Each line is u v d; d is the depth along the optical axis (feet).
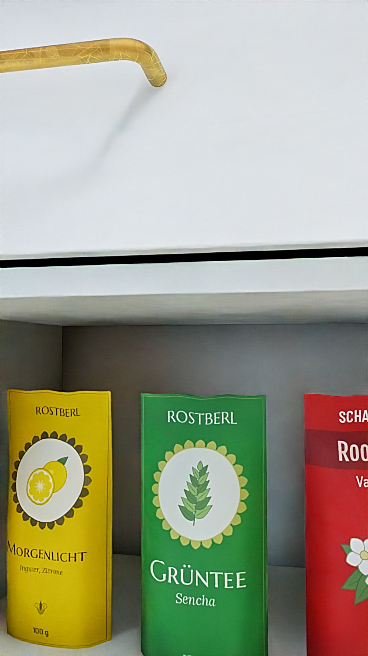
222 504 1.436
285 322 2.094
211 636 1.413
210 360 2.242
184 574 1.434
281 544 2.158
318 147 0.929
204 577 1.420
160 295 1.058
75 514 1.570
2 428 1.883
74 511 1.572
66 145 1.018
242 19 0.963
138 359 2.301
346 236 0.914
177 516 1.458
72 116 1.018
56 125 1.023
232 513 1.429
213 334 2.245
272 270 0.997
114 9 1.011
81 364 2.349
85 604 1.558
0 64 0.921
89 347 2.345
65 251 1.012
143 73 0.995
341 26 0.930
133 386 2.301
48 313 1.572
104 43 0.882
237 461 1.467
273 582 2.000
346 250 1.251
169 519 1.465
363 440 1.485
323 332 2.161
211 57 0.971
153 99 0.989
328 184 0.923
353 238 0.912
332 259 0.977
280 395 2.183
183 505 1.459
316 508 1.485
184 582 1.433
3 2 1.056
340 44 0.929
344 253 1.290
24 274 1.091
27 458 1.657
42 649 1.553
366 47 0.920
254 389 2.203
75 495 1.581
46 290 1.081
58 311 1.491
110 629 1.604
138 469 2.282
